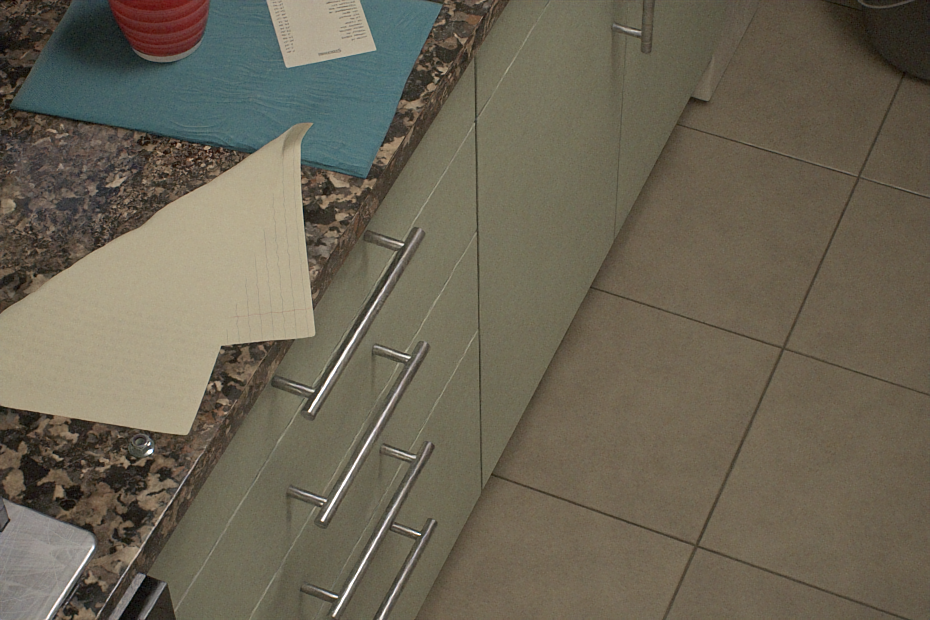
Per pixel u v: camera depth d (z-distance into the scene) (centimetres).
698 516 244.8
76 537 135.4
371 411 182.7
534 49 195.2
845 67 292.9
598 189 236.3
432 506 211.4
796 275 268.4
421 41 165.3
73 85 162.7
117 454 140.3
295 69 163.6
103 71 163.7
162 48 162.2
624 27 219.0
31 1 169.5
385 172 157.3
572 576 239.7
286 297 148.9
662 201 277.0
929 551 241.2
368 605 200.6
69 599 133.0
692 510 245.3
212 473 151.5
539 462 250.1
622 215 252.1
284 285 149.6
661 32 241.6
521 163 203.1
